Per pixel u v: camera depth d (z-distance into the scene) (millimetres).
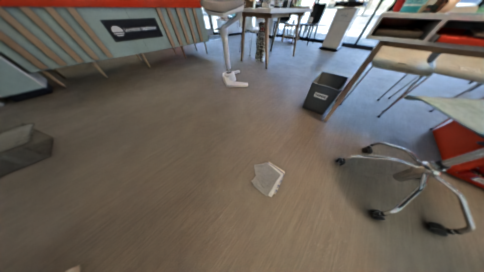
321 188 709
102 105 1266
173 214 613
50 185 704
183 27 2024
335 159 845
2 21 1052
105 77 1752
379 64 958
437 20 535
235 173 767
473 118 374
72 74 1813
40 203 640
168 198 663
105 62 2203
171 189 696
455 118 355
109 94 1422
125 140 943
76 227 573
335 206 645
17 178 730
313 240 550
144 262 498
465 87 1651
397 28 731
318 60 2424
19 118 1110
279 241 547
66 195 668
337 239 553
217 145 919
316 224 591
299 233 567
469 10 809
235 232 567
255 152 879
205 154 862
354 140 968
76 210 620
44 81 1422
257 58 2313
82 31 1361
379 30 633
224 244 538
